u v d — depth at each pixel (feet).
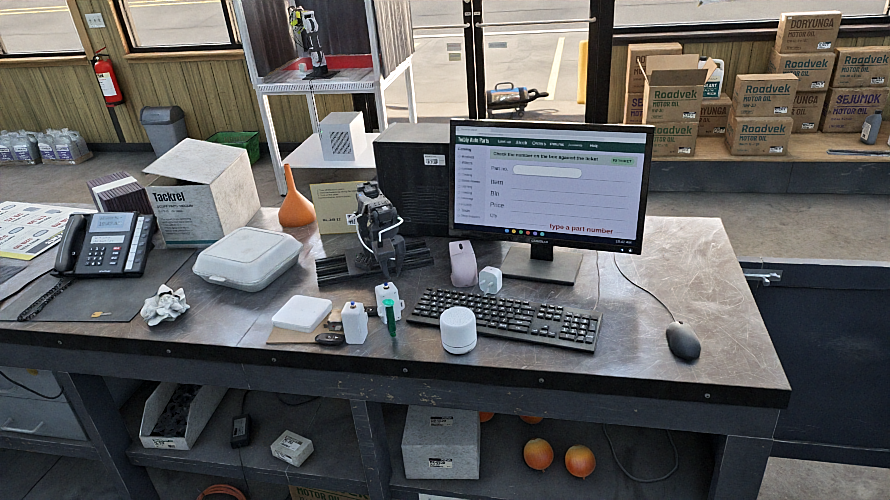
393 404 6.174
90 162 18.703
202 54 16.939
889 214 12.075
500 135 4.923
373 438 4.838
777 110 12.747
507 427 5.785
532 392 4.209
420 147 5.357
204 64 17.280
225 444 5.875
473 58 15.921
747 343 4.147
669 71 12.356
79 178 17.526
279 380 4.680
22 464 7.639
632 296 4.732
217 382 4.842
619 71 15.064
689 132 13.081
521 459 5.441
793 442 6.597
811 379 6.180
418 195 5.614
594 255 5.313
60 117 19.238
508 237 5.129
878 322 5.711
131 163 18.324
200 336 4.712
